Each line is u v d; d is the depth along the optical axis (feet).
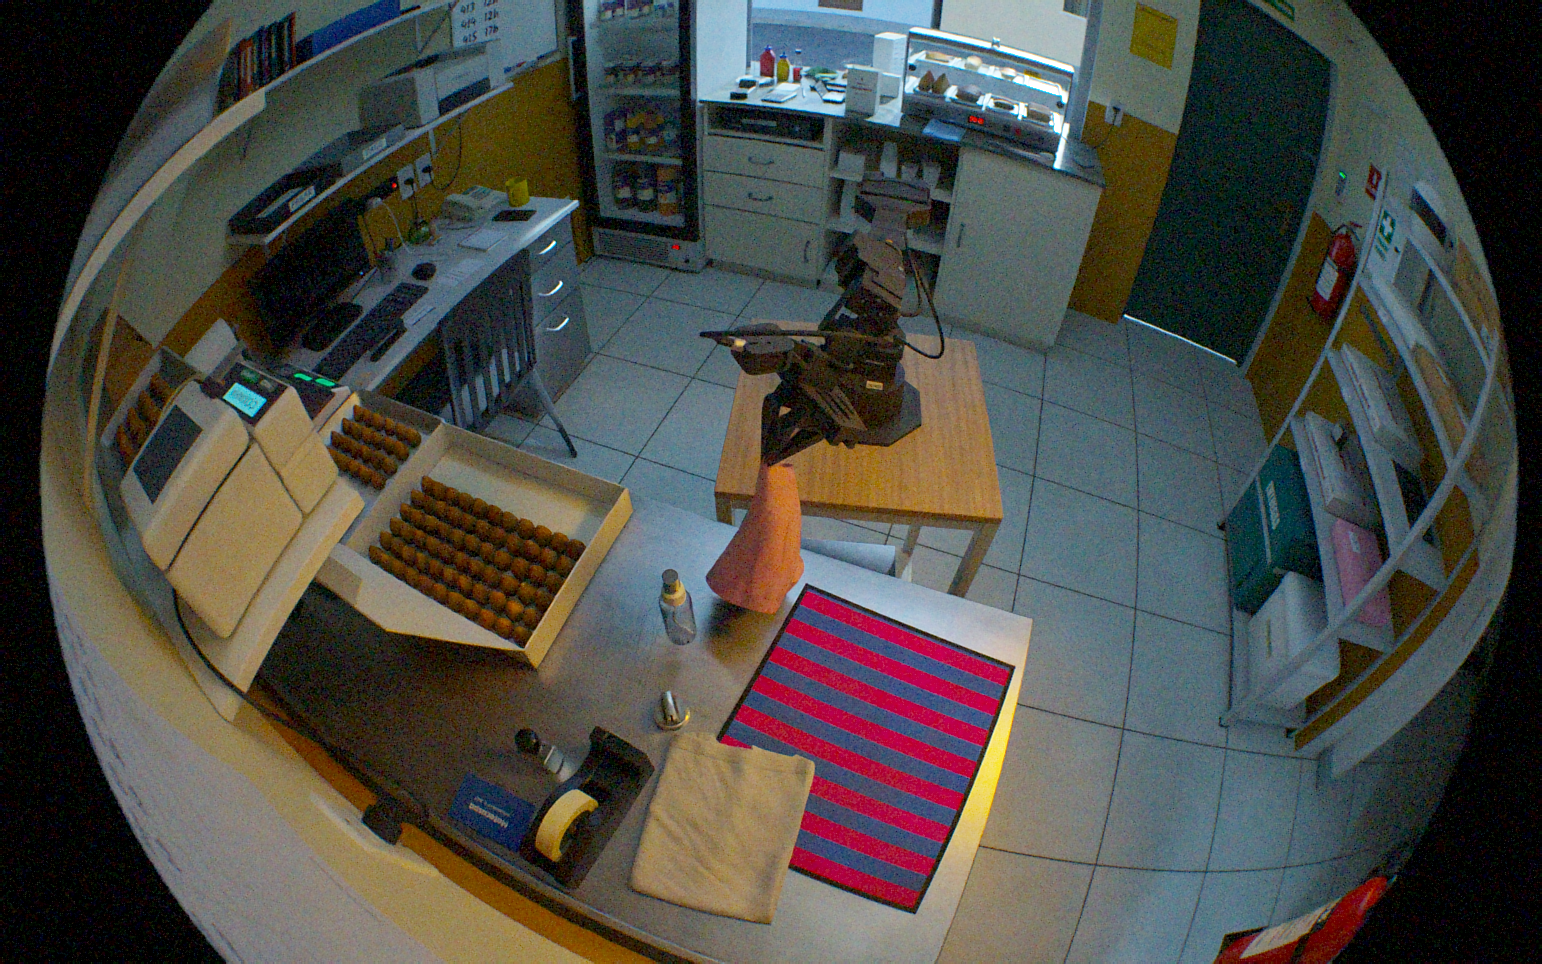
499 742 2.524
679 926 2.050
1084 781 5.052
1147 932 3.846
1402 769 3.960
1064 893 4.313
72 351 1.659
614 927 1.897
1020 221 7.622
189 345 3.696
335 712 2.476
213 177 3.187
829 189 8.513
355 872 0.770
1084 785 5.024
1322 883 3.402
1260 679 4.941
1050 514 7.133
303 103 3.907
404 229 6.295
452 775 2.384
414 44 4.938
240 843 0.410
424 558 2.999
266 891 0.349
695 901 2.091
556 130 8.266
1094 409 8.357
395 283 5.672
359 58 4.293
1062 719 5.497
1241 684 5.230
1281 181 6.702
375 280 5.750
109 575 0.710
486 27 5.820
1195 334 9.547
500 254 5.922
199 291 3.620
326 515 1.382
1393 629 3.548
